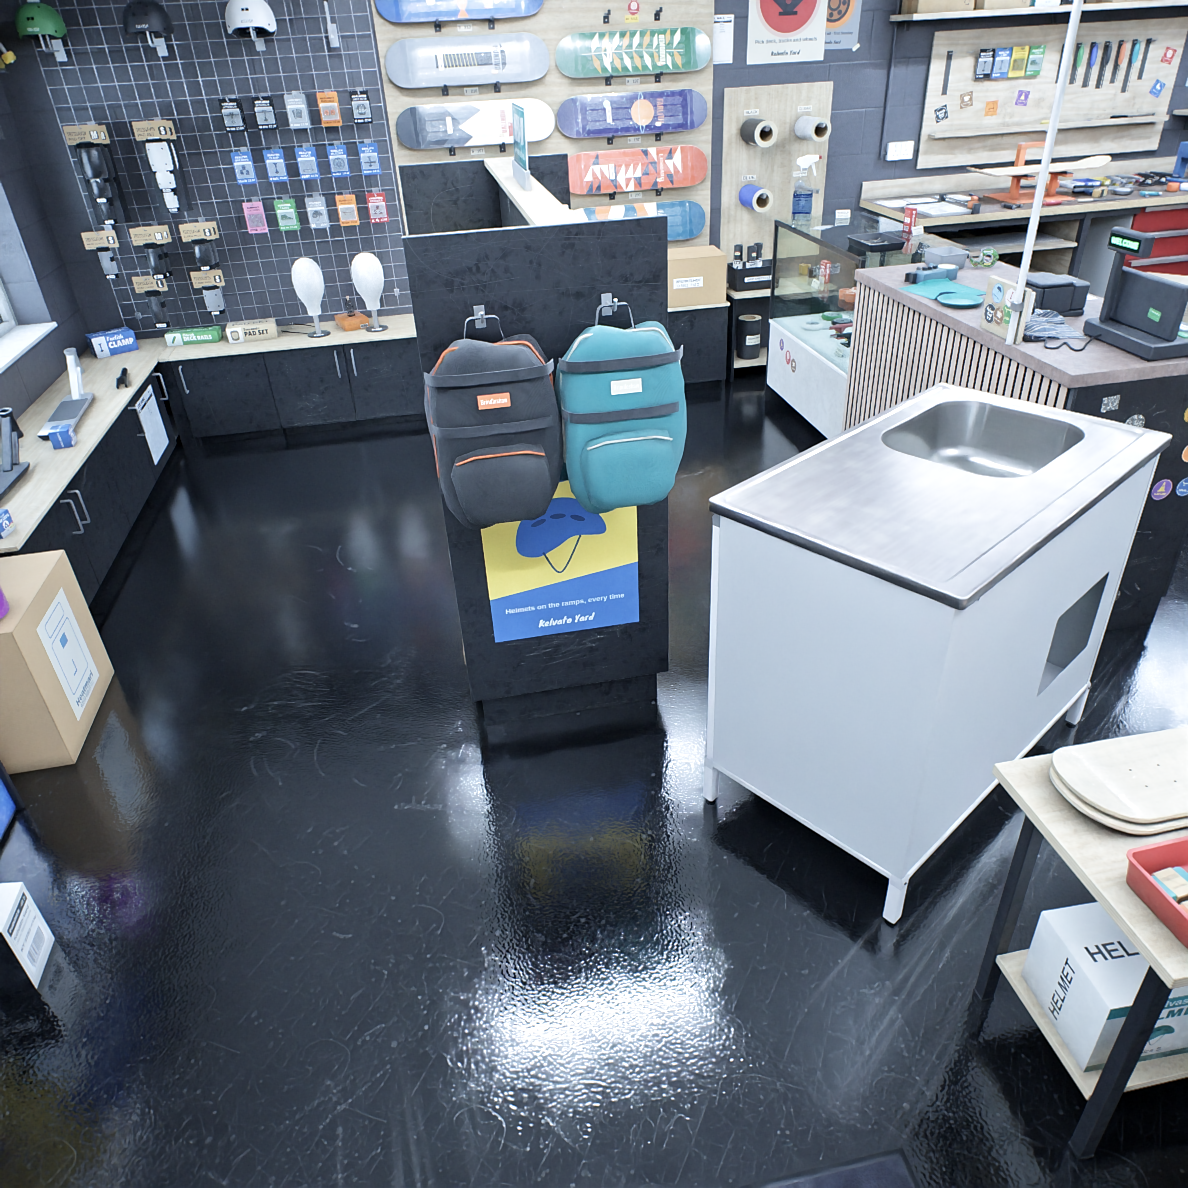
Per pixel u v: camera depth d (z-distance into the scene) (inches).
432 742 105.44
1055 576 76.99
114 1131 68.92
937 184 203.10
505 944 81.48
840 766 78.26
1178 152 201.12
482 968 79.49
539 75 175.29
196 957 81.84
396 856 90.90
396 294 192.89
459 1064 72.14
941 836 82.10
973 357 114.91
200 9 161.32
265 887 88.31
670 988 76.99
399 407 190.87
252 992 78.53
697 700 109.78
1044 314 113.63
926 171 201.98
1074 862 56.48
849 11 182.40
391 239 188.03
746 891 85.24
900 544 69.61
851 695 73.94
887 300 134.42
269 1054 73.61
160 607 134.12
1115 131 204.49
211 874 90.03
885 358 137.54
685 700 109.88
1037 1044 71.38
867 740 74.62
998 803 93.26
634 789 97.38
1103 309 105.58
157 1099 70.88
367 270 177.27
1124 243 100.75
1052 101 198.36
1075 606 97.77
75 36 160.85
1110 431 86.20
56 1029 76.41
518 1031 74.30
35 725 101.46
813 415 171.77
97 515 138.22
